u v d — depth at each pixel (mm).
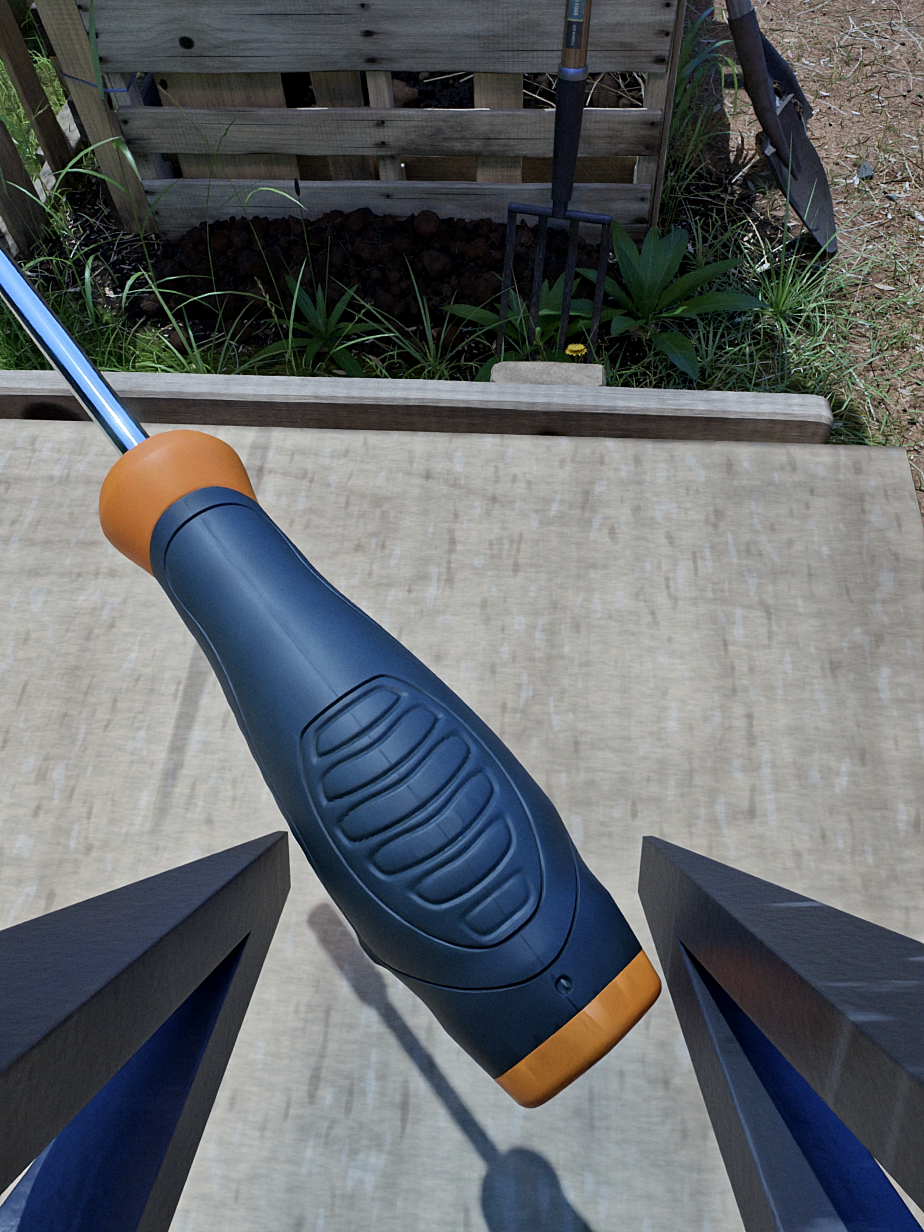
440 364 1750
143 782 350
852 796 334
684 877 120
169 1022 113
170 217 1923
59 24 1694
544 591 388
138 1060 108
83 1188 96
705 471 420
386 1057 295
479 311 1757
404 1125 284
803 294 1828
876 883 317
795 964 90
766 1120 103
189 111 1731
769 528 401
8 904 327
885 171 2050
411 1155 280
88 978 84
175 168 1945
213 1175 279
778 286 1794
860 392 1666
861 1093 77
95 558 409
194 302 1865
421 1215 271
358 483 425
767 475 417
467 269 1831
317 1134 284
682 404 490
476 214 1858
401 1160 279
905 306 1792
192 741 358
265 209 1889
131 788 348
